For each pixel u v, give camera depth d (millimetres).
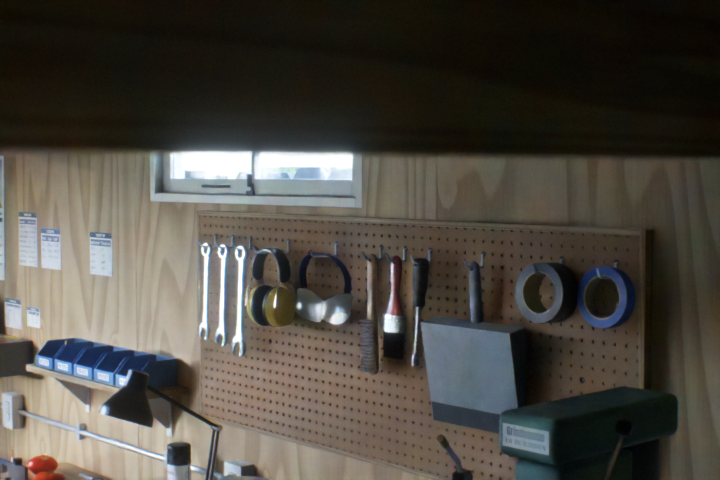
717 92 770
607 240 2241
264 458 3088
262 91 525
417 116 589
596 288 2264
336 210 2843
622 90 700
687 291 2145
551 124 658
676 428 1972
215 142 509
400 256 2654
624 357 2222
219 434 3233
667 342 2180
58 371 3580
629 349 2213
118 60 476
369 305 2680
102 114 472
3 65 443
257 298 2901
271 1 526
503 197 2458
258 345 3049
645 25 714
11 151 449
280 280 2860
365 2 563
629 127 706
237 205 3133
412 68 585
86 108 467
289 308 2870
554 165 2357
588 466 1839
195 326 3297
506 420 1831
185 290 3326
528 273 2298
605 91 690
